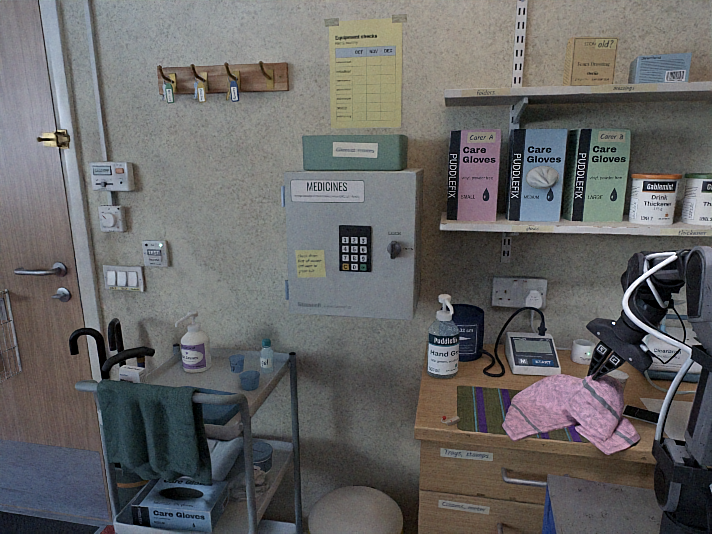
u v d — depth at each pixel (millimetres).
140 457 1097
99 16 1426
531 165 1129
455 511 1022
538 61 1233
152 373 1375
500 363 1253
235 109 1411
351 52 1313
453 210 1178
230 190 1471
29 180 1597
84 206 1567
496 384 1155
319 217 1166
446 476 1007
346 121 1356
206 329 1596
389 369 1504
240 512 1299
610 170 1117
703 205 1071
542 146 1116
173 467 1091
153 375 1380
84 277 1623
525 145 1121
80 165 1544
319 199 1156
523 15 1205
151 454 1079
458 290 1406
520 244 1343
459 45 1259
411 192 1111
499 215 1271
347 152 1168
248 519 1185
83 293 1639
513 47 1237
